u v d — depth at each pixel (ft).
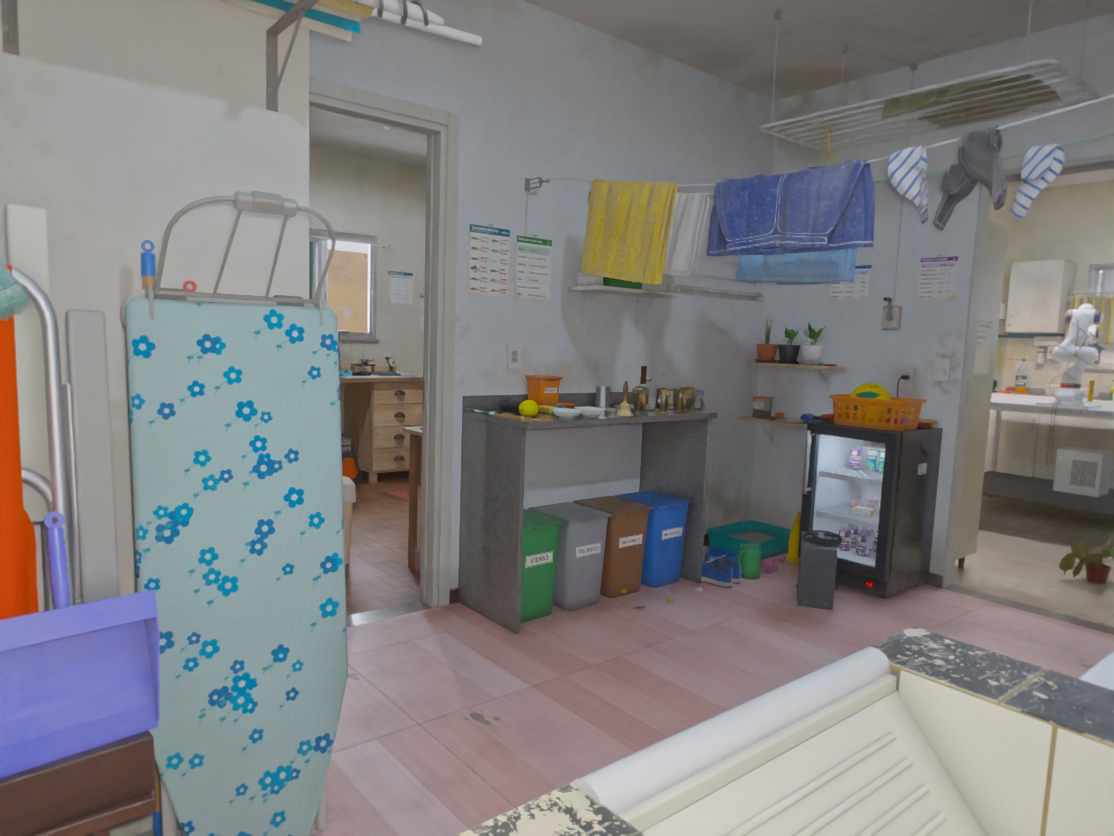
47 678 3.554
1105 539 16.831
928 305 12.890
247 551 4.392
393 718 7.899
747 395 15.463
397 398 20.350
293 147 5.314
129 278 4.758
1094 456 17.868
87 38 4.485
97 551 3.773
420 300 22.565
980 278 12.500
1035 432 20.971
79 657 3.662
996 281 13.462
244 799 4.414
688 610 11.412
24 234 3.617
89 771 3.566
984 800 2.512
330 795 6.551
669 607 11.512
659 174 13.165
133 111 4.674
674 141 13.314
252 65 5.084
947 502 12.779
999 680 2.631
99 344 3.754
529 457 11.996
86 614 3.560
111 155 4.626
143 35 4.665
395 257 21.922
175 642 4.157
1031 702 2.472
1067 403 16.339
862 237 7.321
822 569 11.597
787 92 14.551
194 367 4.186
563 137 11.742
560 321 12.101
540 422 9.965
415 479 12.761
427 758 7.176
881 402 12.013
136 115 4.687
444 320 10.712
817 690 2.477
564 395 12.241
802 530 13.062
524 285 11.540
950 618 11.468
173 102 4.809
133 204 4.728
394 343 22.196
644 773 1.960
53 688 3.561
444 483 11.000
